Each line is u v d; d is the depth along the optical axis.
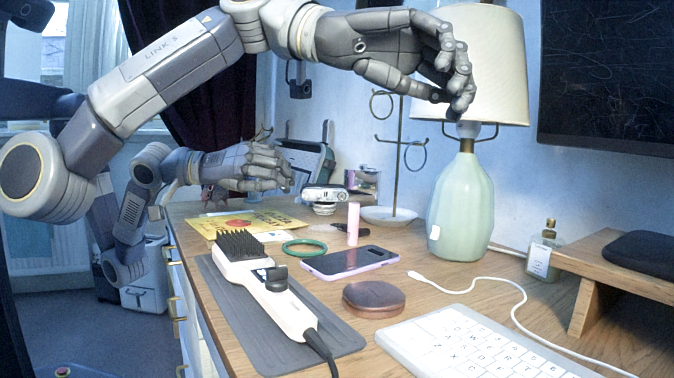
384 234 0.678
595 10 0.346
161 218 0.525
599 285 0.302
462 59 0.279
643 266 0.257
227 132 1.532
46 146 0.289
